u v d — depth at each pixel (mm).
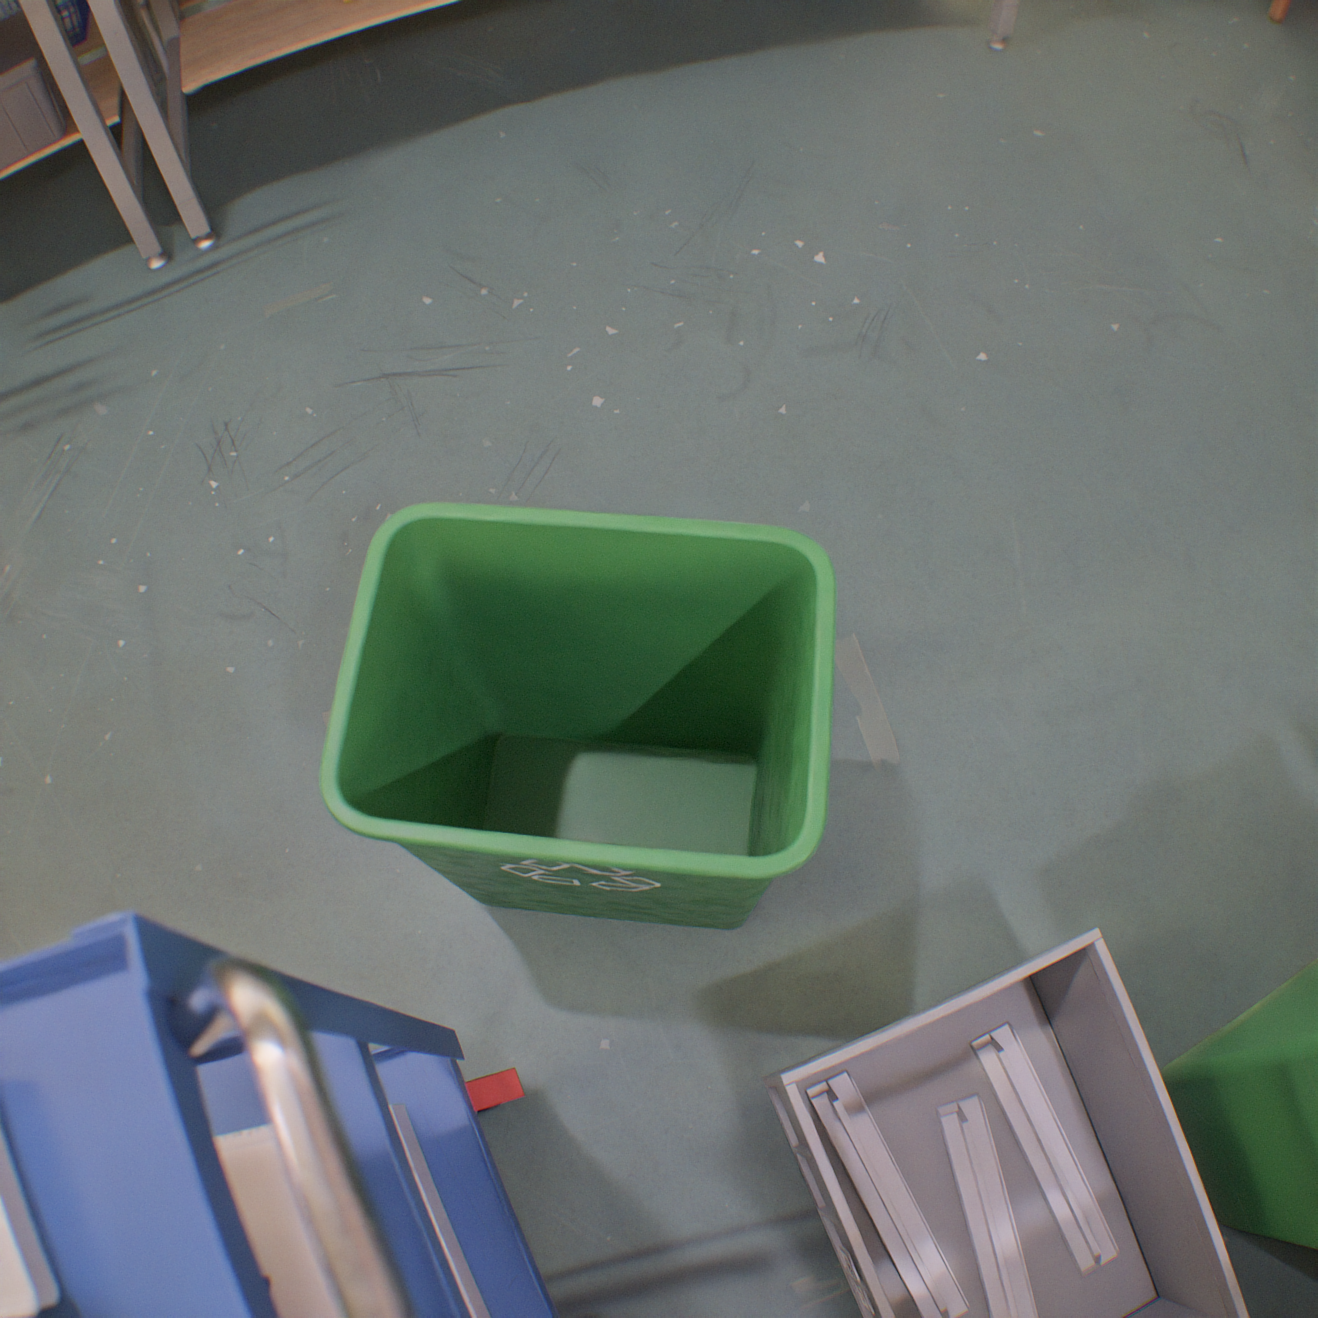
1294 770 1307
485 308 1652
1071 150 1827
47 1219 371
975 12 2040
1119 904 1245
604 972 1232
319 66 1985
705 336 1617
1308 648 1383
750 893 963
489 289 1669
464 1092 971
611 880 954
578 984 1226
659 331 1622
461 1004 1216
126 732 1363
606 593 1006
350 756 845
